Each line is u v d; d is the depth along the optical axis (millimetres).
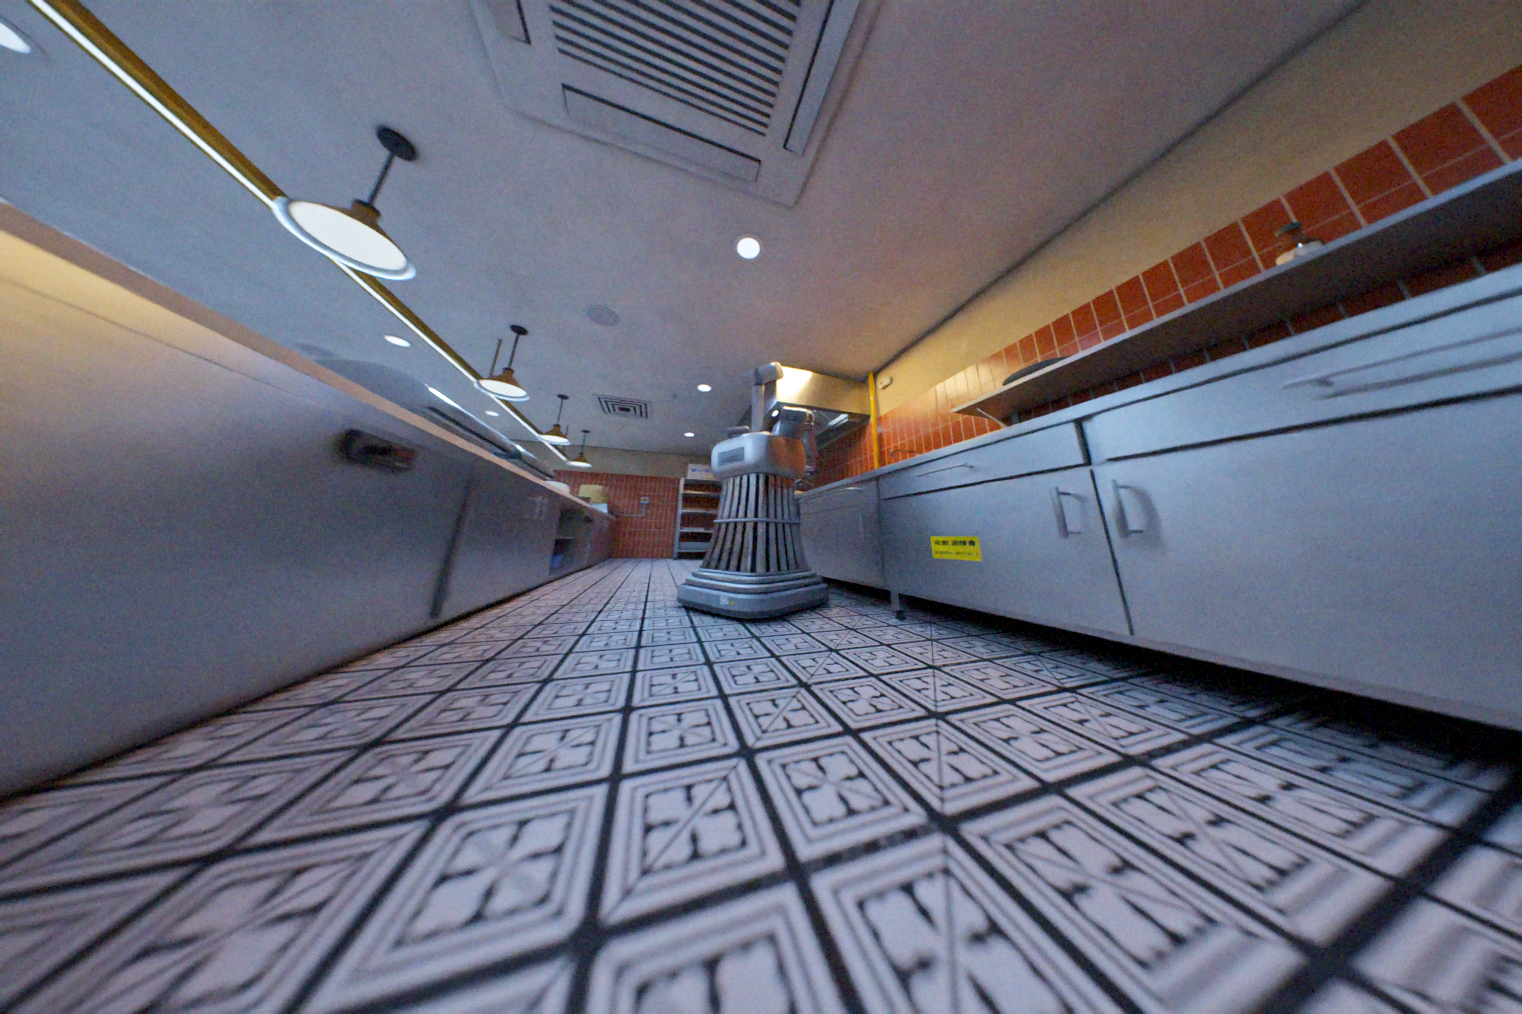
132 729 360
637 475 4625
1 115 1001
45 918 220
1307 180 810
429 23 813
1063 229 1328
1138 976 196
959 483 873
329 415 532
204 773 354
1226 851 277
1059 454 658
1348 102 769
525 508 1294
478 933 214
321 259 1510
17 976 191
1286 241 743
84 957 200
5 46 856
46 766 338
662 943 210
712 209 1263
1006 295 1533
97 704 335
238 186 1198
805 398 2307
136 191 1219
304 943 208
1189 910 232
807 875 253
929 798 330
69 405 301
